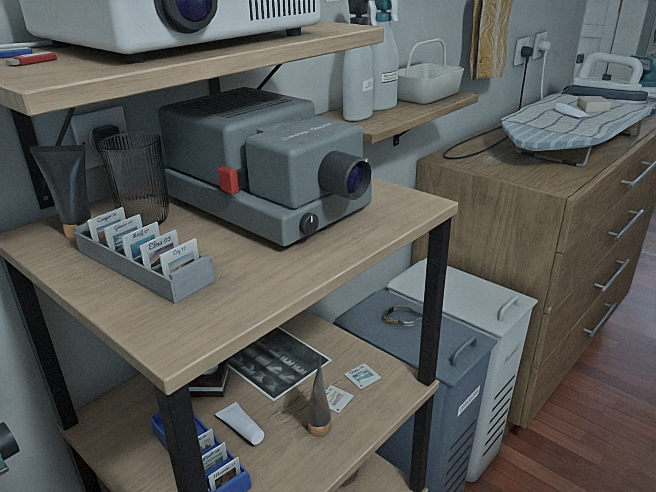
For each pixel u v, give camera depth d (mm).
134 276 645
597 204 1480
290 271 665
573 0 2057
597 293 1848
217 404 966
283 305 602
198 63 594
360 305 1446
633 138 1708
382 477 1178
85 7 565
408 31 1365
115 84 533
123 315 592
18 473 941
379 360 1060
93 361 982
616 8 2913
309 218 691
